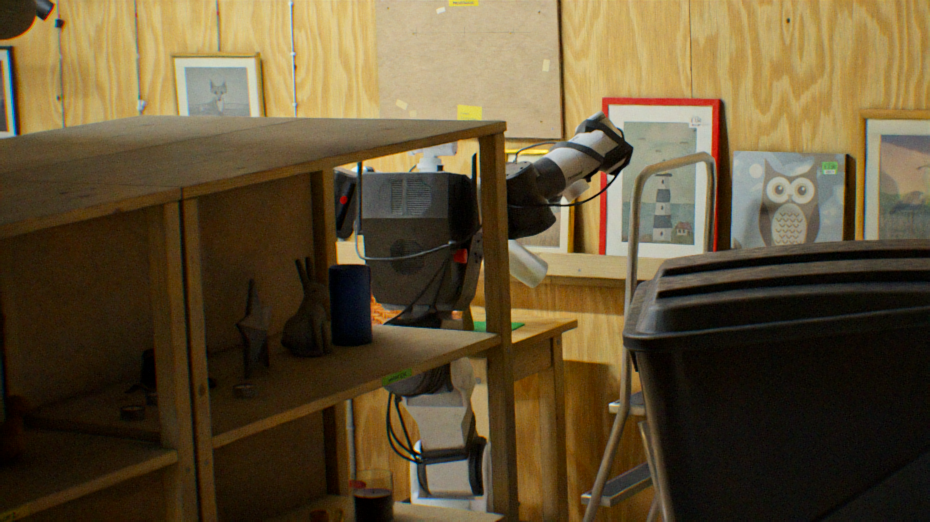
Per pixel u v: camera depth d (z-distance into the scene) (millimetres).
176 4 6522
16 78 6850
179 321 3132
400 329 3989
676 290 4050
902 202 5524
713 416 3951
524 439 6153
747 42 5697
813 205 5630
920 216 5503
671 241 5816
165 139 3794
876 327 3881
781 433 3948
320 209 4071
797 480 3962
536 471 6148
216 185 3193
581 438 6069
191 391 3169
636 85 5858
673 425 3968
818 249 4293
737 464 3964
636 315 4146
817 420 3939
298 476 4062
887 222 5543
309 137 3739
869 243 4327
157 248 3110
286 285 4014
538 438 6132
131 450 3136
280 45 6366
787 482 3964
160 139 3797
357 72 6256
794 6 5625
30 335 3419
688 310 3952
